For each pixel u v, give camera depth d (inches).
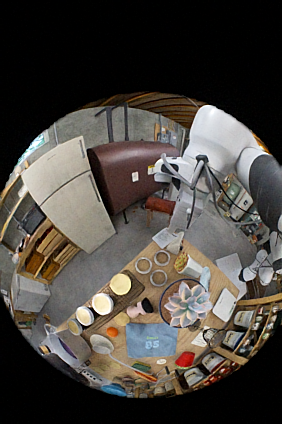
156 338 9.06
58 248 44.84
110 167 23.54
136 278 13.98
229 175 52.01
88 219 35.14
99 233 46.59
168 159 4.21
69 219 26.80
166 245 17.56
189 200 5.31
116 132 20.65
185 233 60.45
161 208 45.17
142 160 29.68
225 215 73.59
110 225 49.67
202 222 66.69
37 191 8.63
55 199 16.82
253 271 11.75
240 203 53.43
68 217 25.89
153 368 4.86
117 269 48.08
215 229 63.87
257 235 50.31
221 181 3.41
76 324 6.29
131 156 25.21
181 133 38.64
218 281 13.76
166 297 9.00
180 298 6.71
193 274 12.79
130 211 70.05
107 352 6.26
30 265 18.79
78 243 37.95
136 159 27.55
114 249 53.88
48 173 8.44
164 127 27.67
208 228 63.86
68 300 35.42
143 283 14.15
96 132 14.02
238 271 18.08
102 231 47.55
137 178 36.73
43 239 25.66
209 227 64.48
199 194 5.19
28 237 16.08
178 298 6.65
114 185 31.23
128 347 7.86
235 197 58.99
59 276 42.14
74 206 25.44
